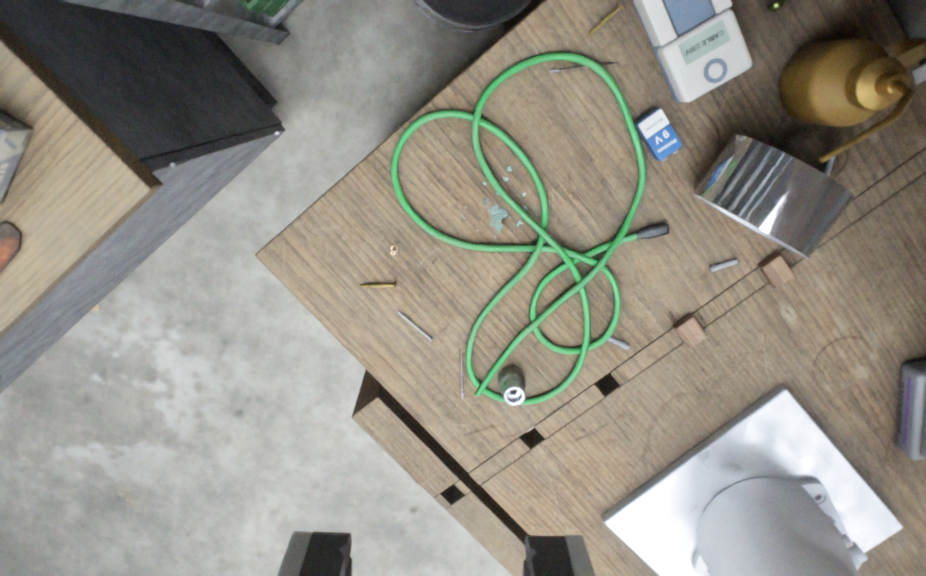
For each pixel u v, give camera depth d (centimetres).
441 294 66.9
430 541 186.3
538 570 14.6
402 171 62.5
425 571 190.1
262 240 154.4
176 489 178.2
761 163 53.0
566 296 65.9
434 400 71.2
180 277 157.2
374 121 145.5
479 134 61.4
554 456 74.0
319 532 15.6
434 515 183.2
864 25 58.8
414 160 62.1
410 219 64.1
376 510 182.1
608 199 63.8
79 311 133.7
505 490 75.4
